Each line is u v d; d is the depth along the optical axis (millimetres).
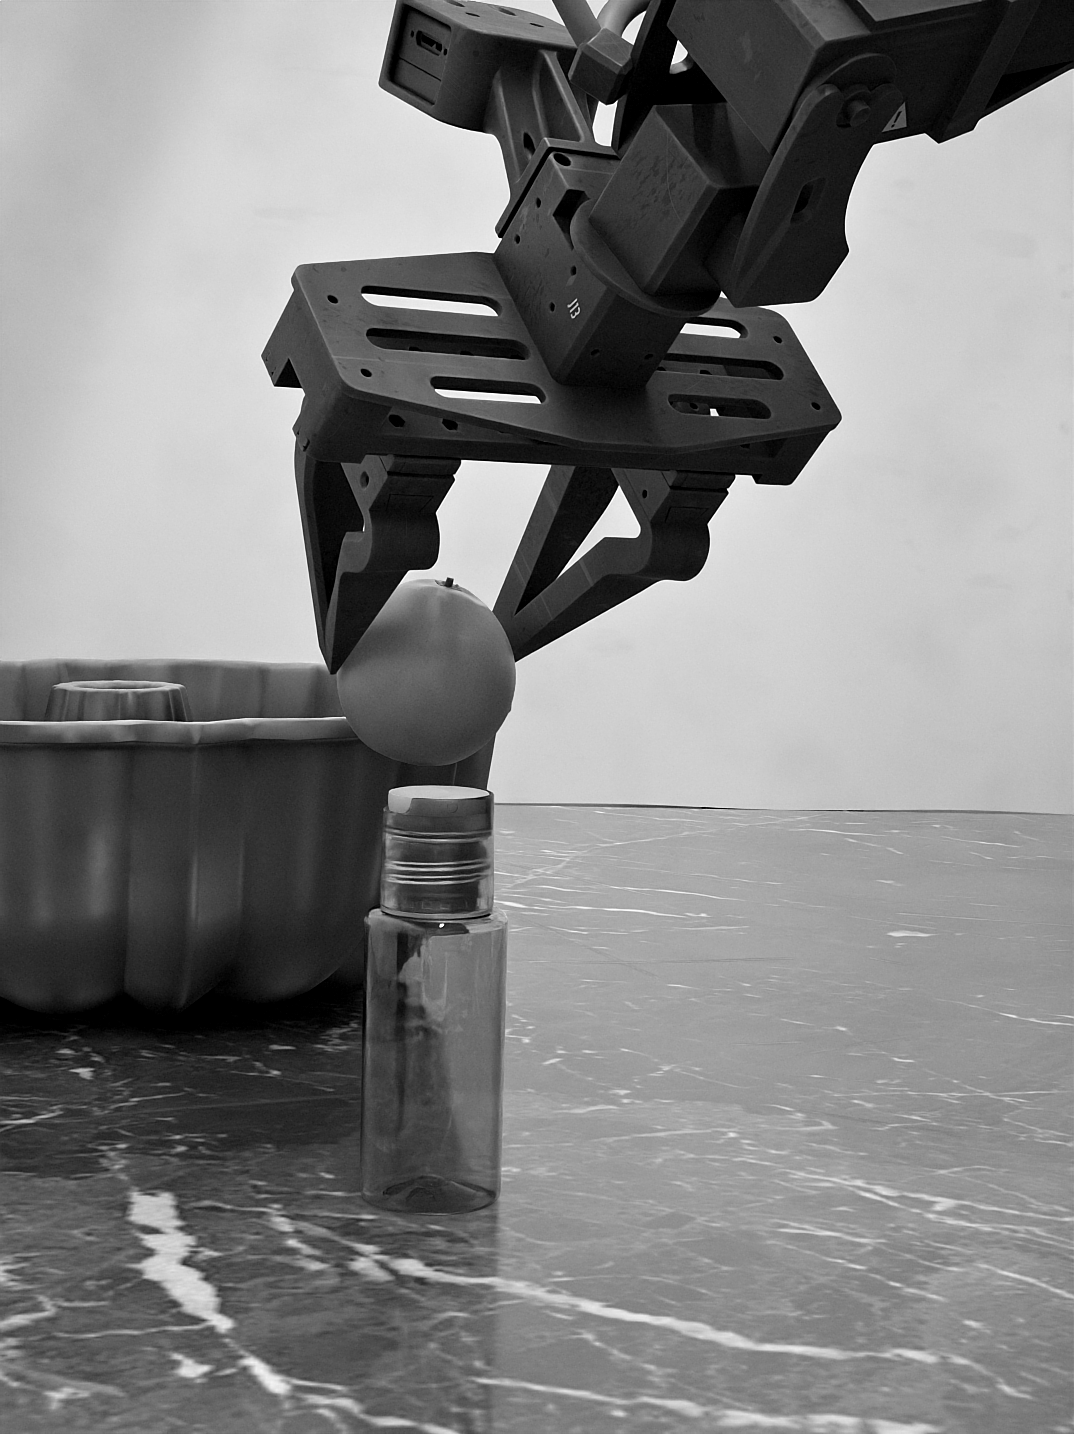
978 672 1358
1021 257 1336
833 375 1328
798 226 613
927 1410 515
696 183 611
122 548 1324
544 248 654
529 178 659
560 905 1058
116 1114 720
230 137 1303
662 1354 542
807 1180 673
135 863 784
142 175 1306
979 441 1345
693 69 635
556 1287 583
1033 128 1329
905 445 1338
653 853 1196
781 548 1336
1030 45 632
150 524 1323
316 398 625
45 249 1308
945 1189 668
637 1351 544
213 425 1317
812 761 1348
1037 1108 752
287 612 1327
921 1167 688
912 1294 585
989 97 621
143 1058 784
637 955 960
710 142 619
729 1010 871
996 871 1171
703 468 690
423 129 1308
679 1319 564
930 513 1345
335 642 702
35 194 1305
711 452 687
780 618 1339
